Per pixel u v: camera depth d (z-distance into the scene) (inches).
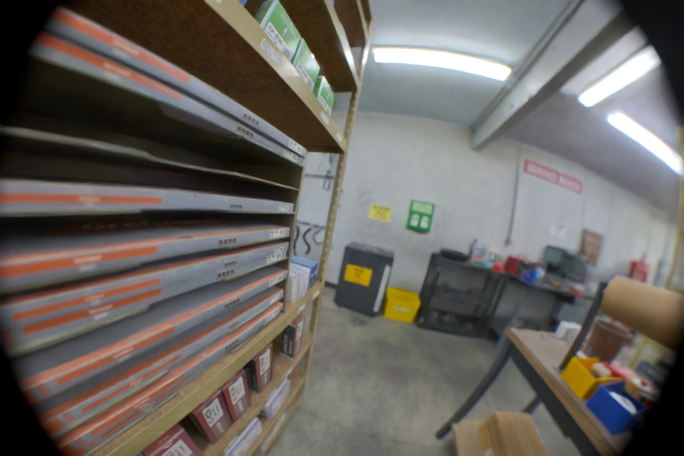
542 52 17.78
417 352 56.38
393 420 29.02
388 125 88.38
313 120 19.34
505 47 24.53
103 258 3.42
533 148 61.77
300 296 23.32
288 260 18.26
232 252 11.29
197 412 7.43
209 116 6.95
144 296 5.30
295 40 9.87
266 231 14.06
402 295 89.90
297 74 11.15
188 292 9.72
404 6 25.04
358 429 26.54
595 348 7.89
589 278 39.46
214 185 17.61
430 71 47.35
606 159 31.63
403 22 30.35
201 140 9.99
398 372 46.25
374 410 32.13
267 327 16.09
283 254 17.44
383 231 93.36
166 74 3.94
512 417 15.12
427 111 74.19
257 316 15.01
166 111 5.37
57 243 2.05
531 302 66.57
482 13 18.78
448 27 27.15
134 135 7.66
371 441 23.47
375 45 41.87
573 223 55.25
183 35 5.35
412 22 29.51
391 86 62.94
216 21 5.09
